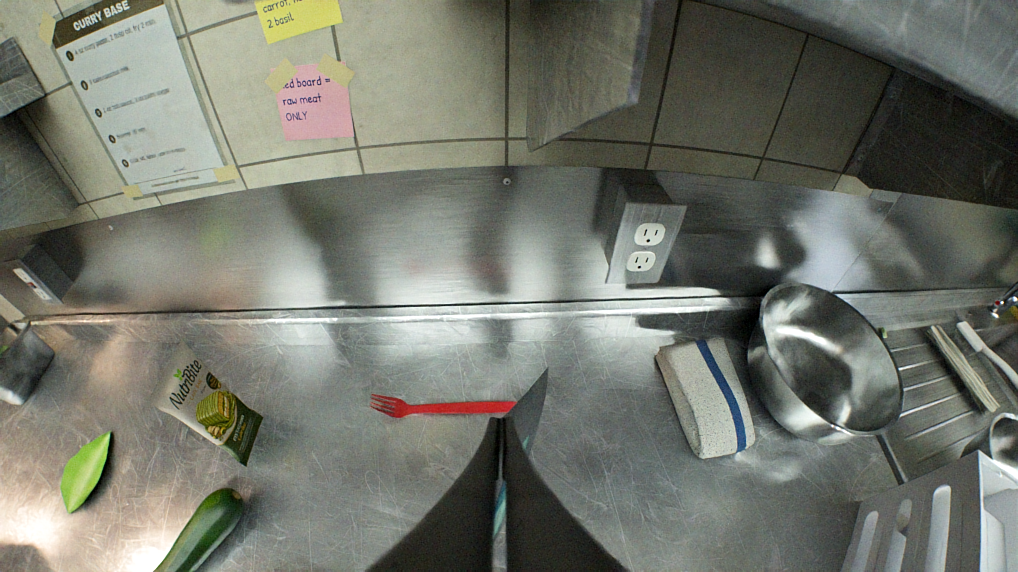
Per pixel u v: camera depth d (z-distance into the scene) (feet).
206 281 1.477
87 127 0.822
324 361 1.690
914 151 0.854
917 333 1.796
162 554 0.970
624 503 1.262
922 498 0.786
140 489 1.133
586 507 1.260
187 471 1.236
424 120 1.048
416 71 0.929
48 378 1.442
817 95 0.935
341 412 1.512
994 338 1.952
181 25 0.689
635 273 1.358
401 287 1.587
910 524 0.769
